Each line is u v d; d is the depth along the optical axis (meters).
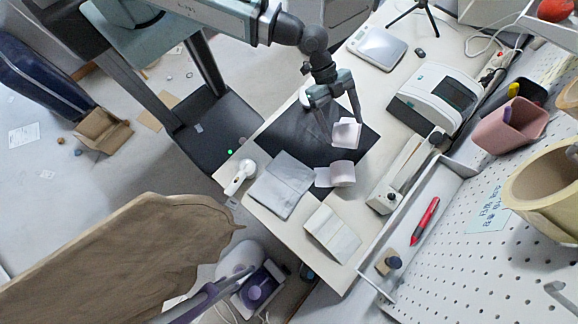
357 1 1.516
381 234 0.539
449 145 0.943
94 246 0.245
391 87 1.028
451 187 0.592
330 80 0.639
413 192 0.590
